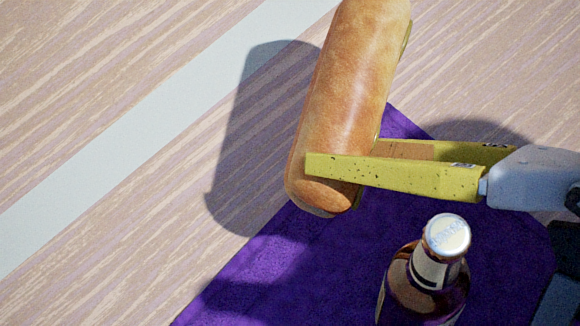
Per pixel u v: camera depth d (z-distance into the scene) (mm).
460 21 1054
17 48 1046
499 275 985
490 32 1051
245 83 1037
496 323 974
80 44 1047
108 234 999
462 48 1046
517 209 835
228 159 1017
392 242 993
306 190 901
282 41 1048
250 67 1041
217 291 981
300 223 997
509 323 974
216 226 1001
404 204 1002
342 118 899
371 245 992
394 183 861
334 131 897
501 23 1053
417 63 1042
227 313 976
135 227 1000
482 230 996
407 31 945
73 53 1045
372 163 867
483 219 998
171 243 997
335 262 988
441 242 754
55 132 1024
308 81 1037
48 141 1022
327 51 926
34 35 1049
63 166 1015
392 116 1024
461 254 756
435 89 1035
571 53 1045
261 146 1021
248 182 1012
